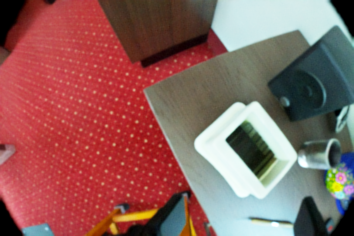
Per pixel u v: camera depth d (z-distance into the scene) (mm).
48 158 801
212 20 704
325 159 176
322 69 138
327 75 134
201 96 274
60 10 996
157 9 507
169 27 638
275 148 205
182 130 266
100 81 866
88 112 840
